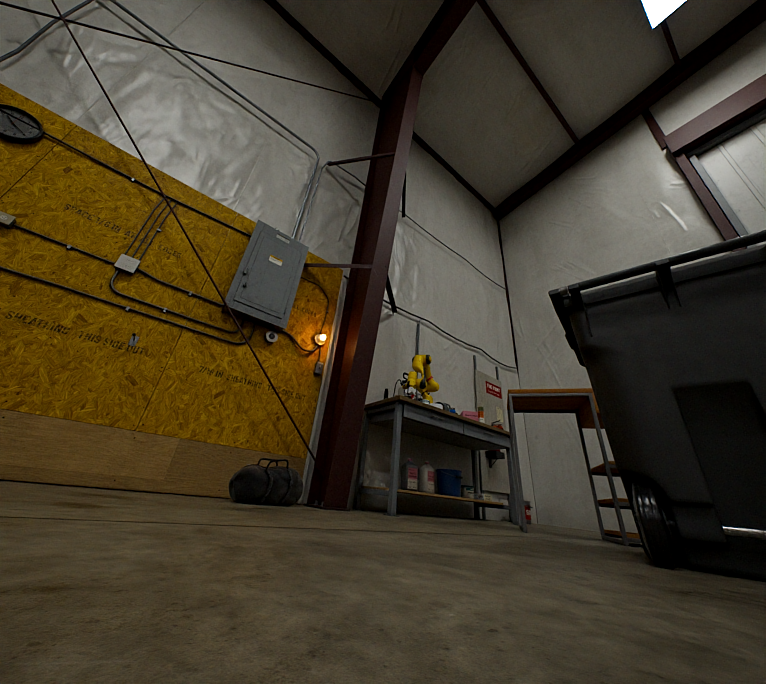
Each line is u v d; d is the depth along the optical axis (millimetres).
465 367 4459
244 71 3713
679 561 1088
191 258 2531
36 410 1724
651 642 331
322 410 2838
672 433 1066
